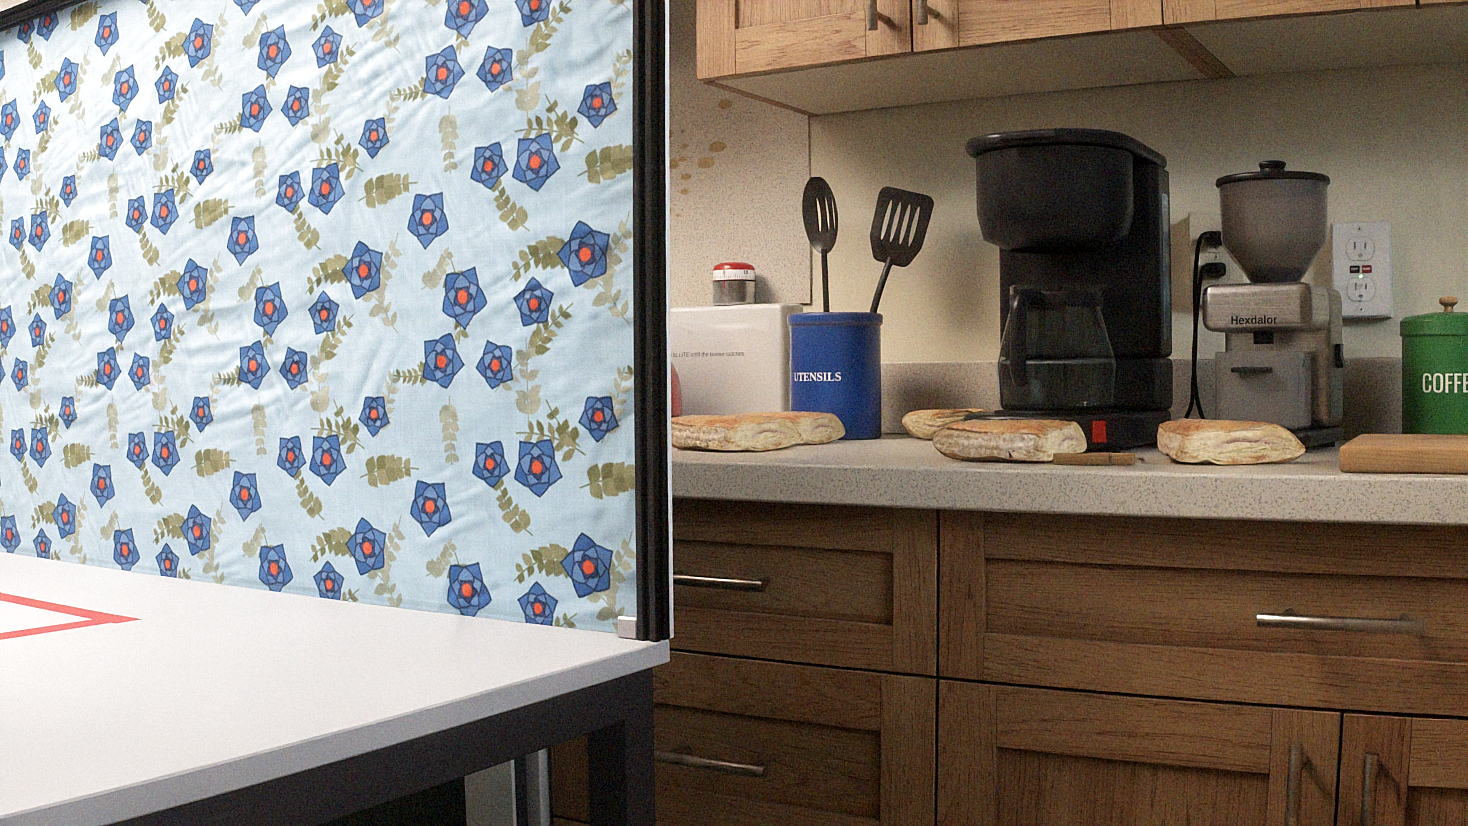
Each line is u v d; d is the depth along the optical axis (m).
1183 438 1.238
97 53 1.555
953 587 1.293
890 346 1.995
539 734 1.028
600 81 1.184
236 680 0.977
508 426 1.241
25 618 1.201
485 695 0.961
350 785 0.862
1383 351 1.648
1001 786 1.279
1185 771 1.189
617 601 1.186
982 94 1.876
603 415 1.189
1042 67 1.701
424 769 0.921
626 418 1.177
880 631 1.333
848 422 1.803
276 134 1.390
